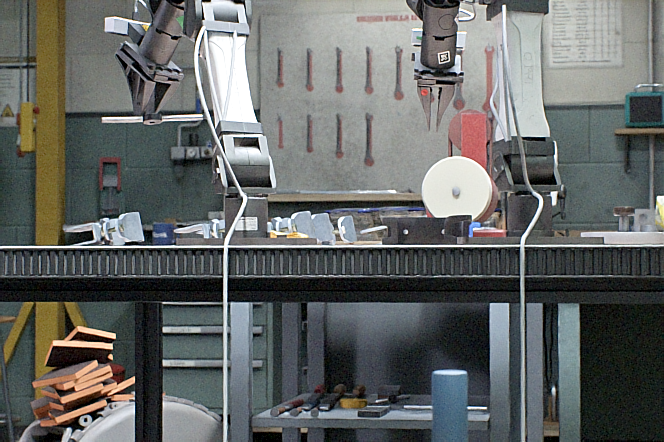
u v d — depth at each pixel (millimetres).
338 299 2352
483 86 7050
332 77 7151
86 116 7335
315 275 2321
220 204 7233
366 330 4308
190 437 3892
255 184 2443
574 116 7005
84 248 2372
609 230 6972
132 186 7296
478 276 2280
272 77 7192
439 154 7072
